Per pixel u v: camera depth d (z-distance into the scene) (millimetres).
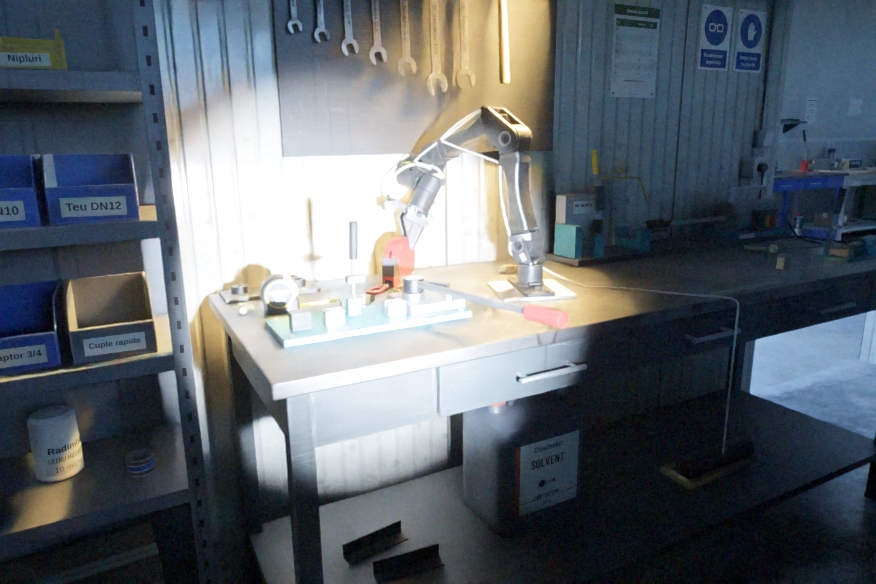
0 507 1247
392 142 1766
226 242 1618
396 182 1811
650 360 1463
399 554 1563
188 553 1699
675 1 2173
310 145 1657
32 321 1346
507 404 1721
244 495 1682
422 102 1785
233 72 1543
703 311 1472
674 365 2564
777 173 6776
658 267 1860
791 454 2106
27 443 1459
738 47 2360
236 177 1597
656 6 2137
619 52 2095
